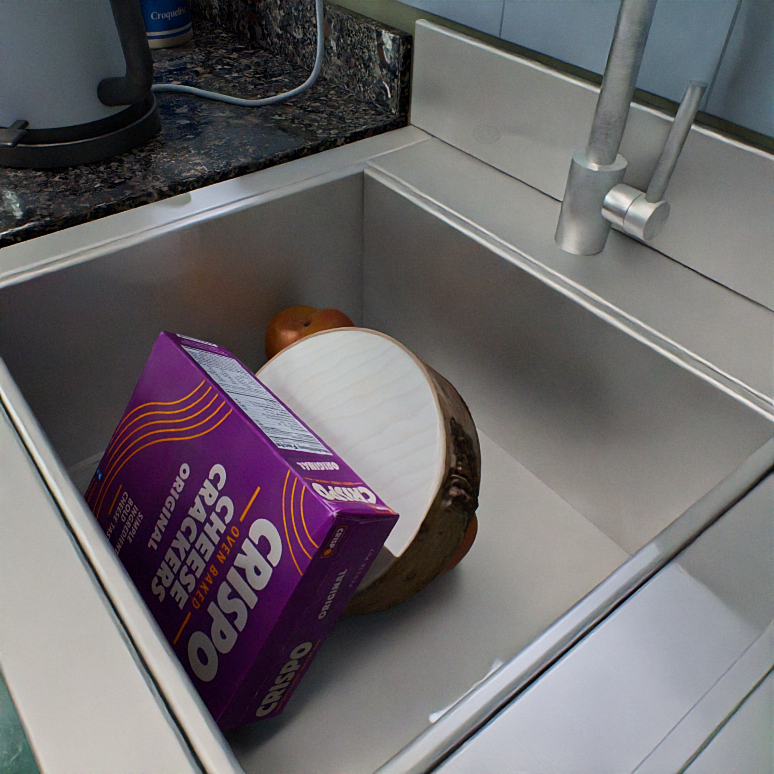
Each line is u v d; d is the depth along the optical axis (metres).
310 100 0.764
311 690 0.482
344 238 0.682
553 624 0.314
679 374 0.455
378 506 0.405
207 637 0.409
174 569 0.435
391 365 0.485
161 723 0.278
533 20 0.564
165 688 0.289
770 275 0.483
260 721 0.466
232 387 0.458
